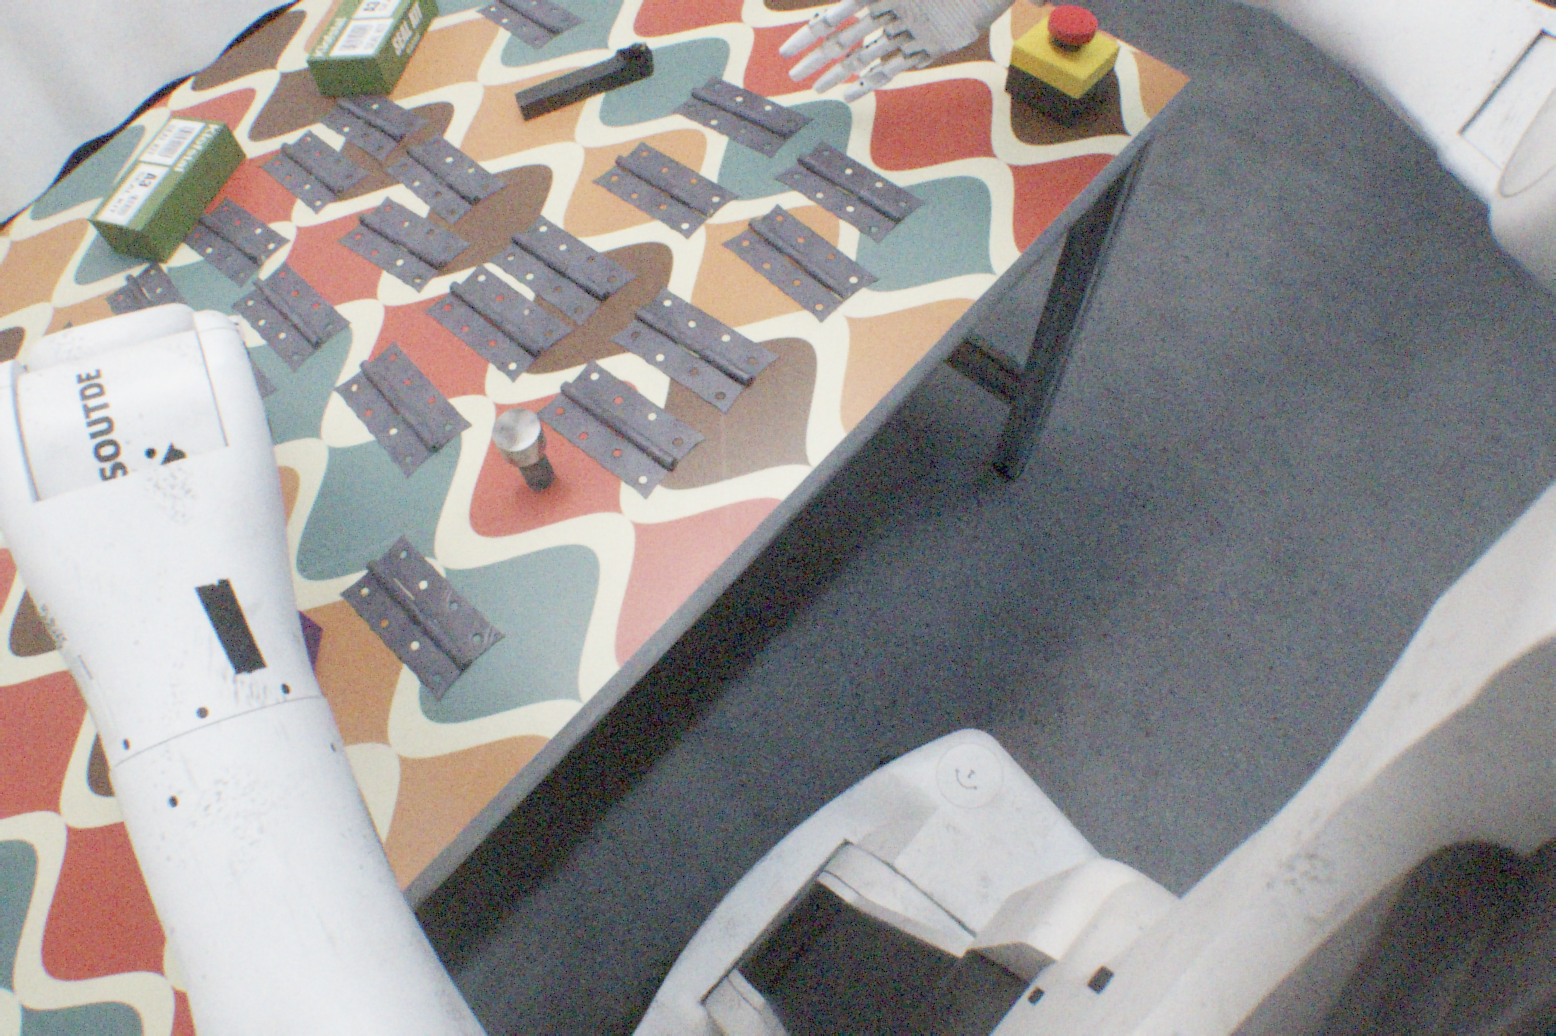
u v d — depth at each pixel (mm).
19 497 254
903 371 662
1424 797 96
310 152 785
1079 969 256
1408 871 91
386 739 555
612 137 774
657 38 833
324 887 263
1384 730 109
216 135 743
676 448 638
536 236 725
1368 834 105
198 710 263
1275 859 121
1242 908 119
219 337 301
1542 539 87
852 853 825
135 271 735
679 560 604
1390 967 86
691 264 709
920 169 748
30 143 759
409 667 574
